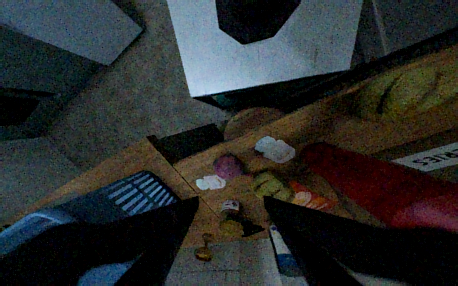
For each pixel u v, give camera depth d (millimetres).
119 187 279
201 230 467
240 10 267
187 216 75
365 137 242
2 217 1187
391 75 160
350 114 230
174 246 59
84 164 1789
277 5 270
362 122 232
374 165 144
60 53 848
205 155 325
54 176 1601
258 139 281
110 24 811
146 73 1108
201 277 397
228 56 338
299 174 299
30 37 703
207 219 433
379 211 118
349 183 151
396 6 596
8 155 1396
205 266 423
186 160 342
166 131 1319
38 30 682
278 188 235
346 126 240
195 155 331
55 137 1662
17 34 669
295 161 287
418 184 106
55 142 1703
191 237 499
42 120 1466
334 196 307
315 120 245
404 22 602
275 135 271
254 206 368
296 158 284
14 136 1434
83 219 199
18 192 1327
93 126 1468
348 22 274
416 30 584
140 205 463
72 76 1051
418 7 545
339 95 221
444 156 180
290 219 56
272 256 368
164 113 1237
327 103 230
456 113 204
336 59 302
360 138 244
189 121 1225
